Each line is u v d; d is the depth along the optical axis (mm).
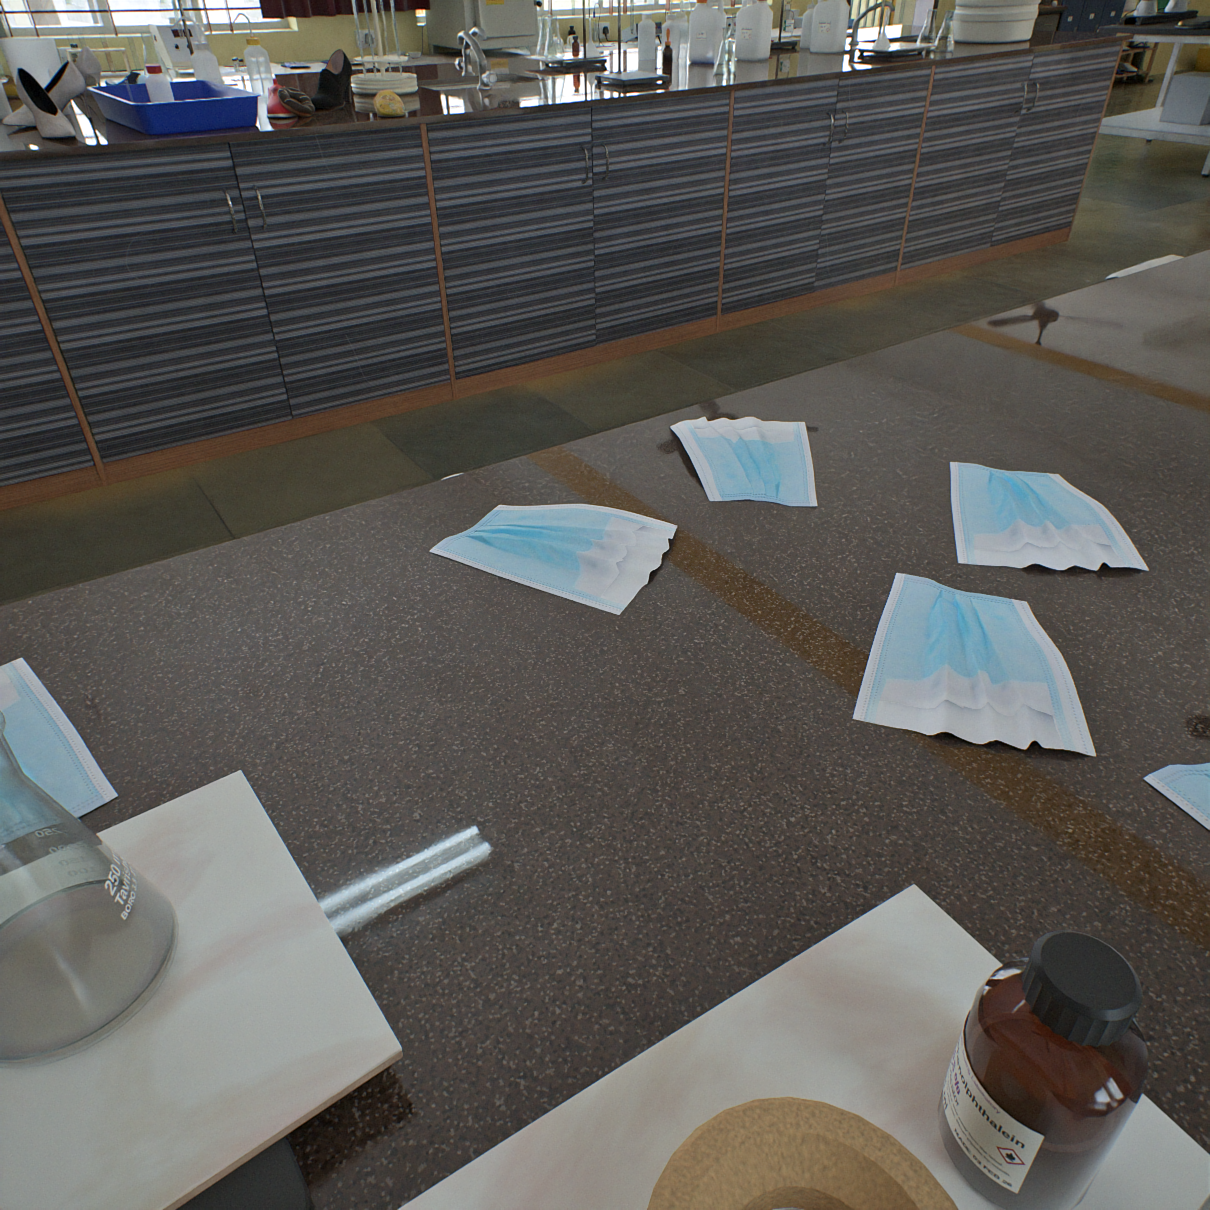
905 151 3968
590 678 624
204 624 682
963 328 1184
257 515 2646
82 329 2577
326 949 424
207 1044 389
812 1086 370
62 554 2484
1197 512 793
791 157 3646
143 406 2754
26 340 2519
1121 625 665
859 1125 329
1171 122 6379
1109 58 4410
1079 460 877
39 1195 345
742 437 919
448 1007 431
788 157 3638
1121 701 598
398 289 3012
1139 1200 338
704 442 897
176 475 2855
